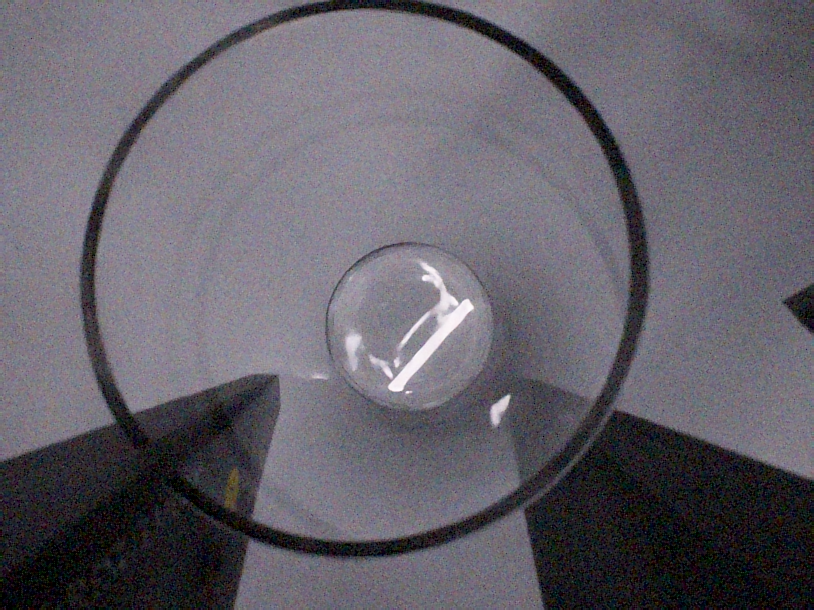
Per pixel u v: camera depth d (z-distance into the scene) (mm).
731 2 215
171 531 60
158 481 56
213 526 74
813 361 190
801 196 201
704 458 59
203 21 222
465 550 183
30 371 199
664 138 206
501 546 183
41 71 220
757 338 192
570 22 216
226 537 80
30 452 59
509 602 180
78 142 214
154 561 56
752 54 211
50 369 199
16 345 201
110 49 221
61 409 196
